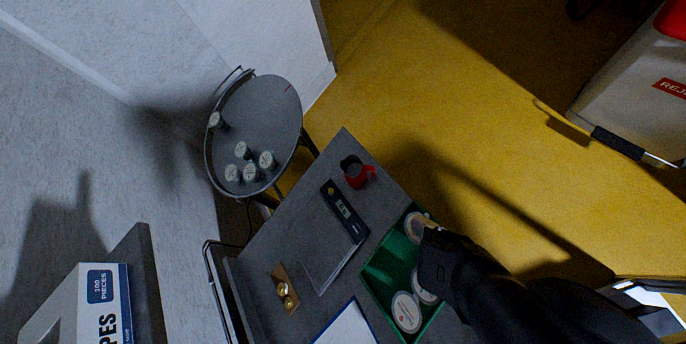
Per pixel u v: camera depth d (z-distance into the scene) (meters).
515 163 1.350
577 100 1.259
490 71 1.614
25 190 0.508
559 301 0.258
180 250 0.792
